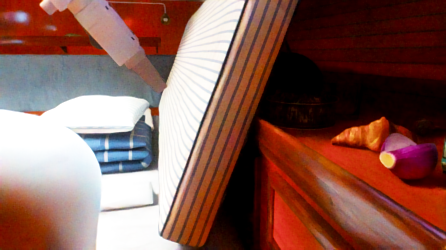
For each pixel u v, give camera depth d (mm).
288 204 515
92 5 420
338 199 369
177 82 1334
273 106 790
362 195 324
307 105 736
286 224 547
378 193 311
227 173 679
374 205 306
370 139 571
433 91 1009
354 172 474
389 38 1174
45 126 192
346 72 1363
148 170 1257
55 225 184
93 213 215
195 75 864
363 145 586
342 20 1408
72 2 440
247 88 649
